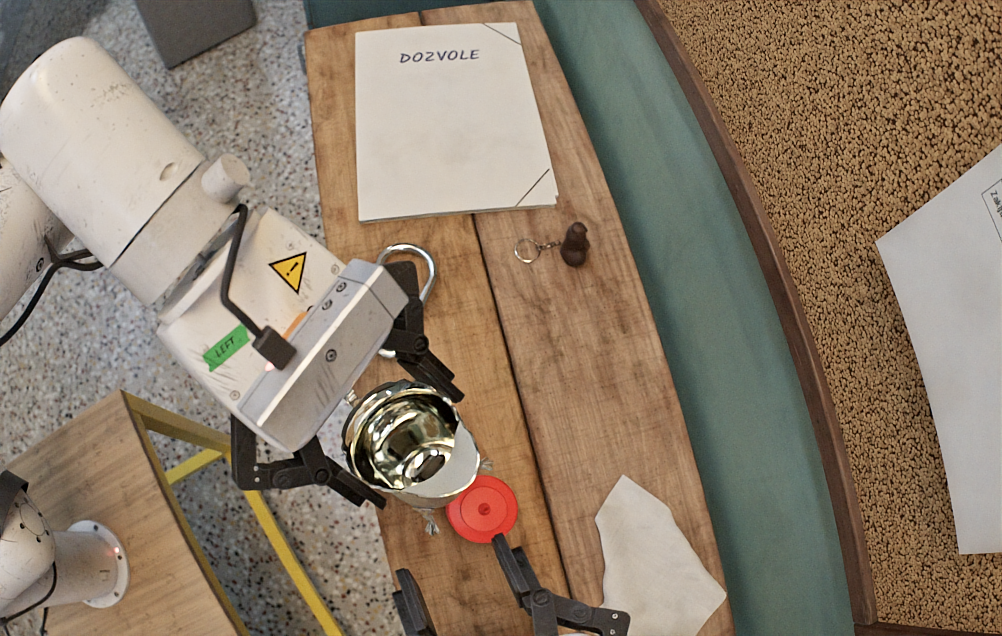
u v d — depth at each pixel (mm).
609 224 720
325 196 698
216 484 1259
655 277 714
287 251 282
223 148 1535
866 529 364
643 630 556
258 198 1495
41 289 252
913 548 310
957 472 260
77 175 205
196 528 1219
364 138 717
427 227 696
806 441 458
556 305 680
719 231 545
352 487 320
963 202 234
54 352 1302
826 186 361
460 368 648
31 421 1234
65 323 1331
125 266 233
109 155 210
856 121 313
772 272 437
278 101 1599
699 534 611
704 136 528
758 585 563
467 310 669
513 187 713
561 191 728
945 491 280
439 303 669
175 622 614
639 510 613
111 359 1318
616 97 699
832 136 341
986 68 197
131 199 220
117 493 658
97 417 686
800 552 479
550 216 715
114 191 215
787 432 487
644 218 708
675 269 656
